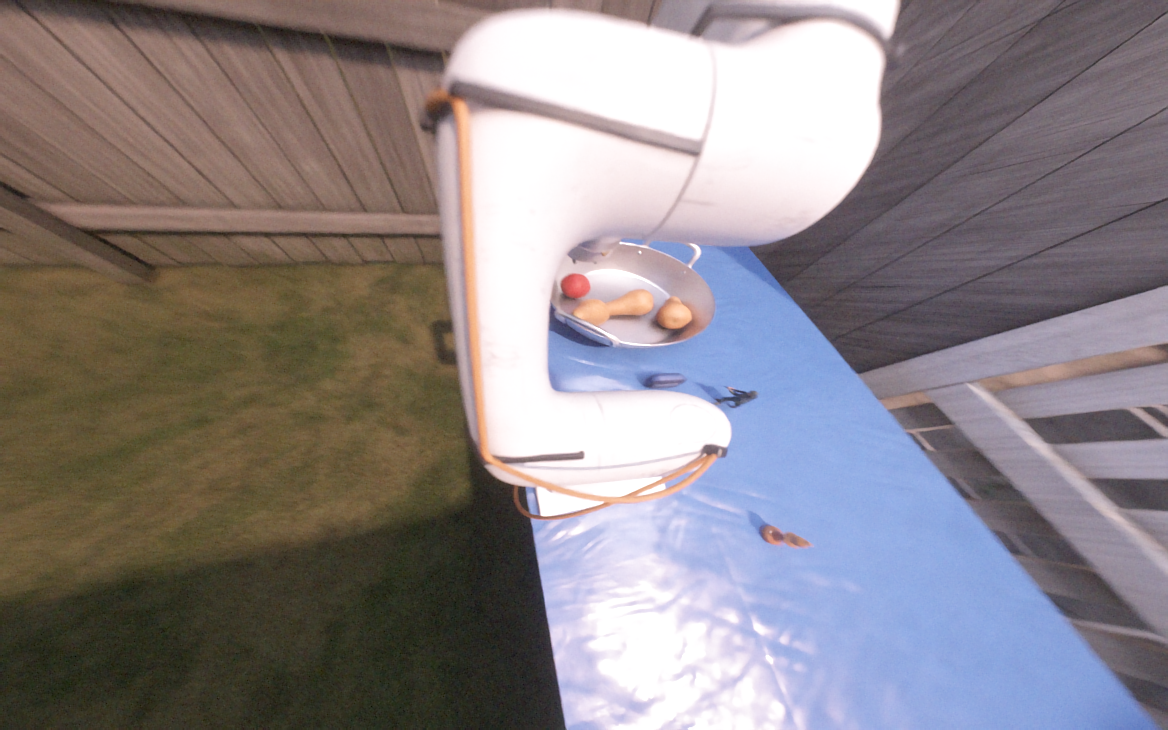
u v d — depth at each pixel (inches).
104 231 42.42
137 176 36.83
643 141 3.66
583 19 3.34
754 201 4.54
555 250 4.67
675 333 23.45
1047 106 17.74
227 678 27.54
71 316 42.84
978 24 19.51
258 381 42.36
